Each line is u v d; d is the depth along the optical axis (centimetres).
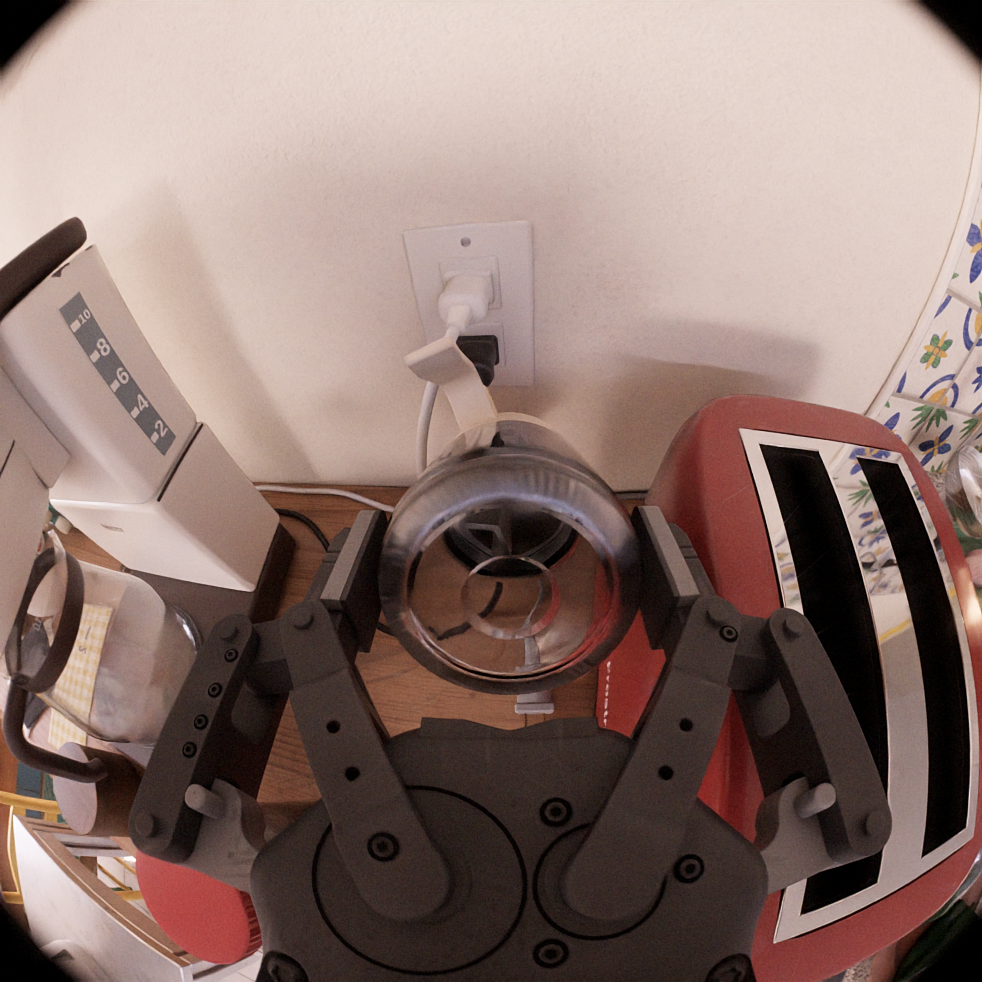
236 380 28.6
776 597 10.0
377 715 7.7
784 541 11.0
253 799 5.4
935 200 8.9
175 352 25.9
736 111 10.9
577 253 19.2
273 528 30.2
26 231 12.4
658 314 21.6
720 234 16.7
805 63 7.0
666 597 8.6
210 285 21.1
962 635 7.2
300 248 19.5
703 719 5.1
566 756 5.4
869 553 10.2
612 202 16.5
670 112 11.9
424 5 8.4
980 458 17.2
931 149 6.5
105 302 12.5
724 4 6.0
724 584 10.6
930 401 20.3
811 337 20.2
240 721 7.3
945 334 15.3
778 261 16.9
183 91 9.6
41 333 8.9
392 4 8.2
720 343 22.3
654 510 10.7
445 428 31.7
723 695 5.4
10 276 6.1
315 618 7.8
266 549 29.1
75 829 10.9
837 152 10.3
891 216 11.6
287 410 31.2
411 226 18.6
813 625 12.3
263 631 8.0
